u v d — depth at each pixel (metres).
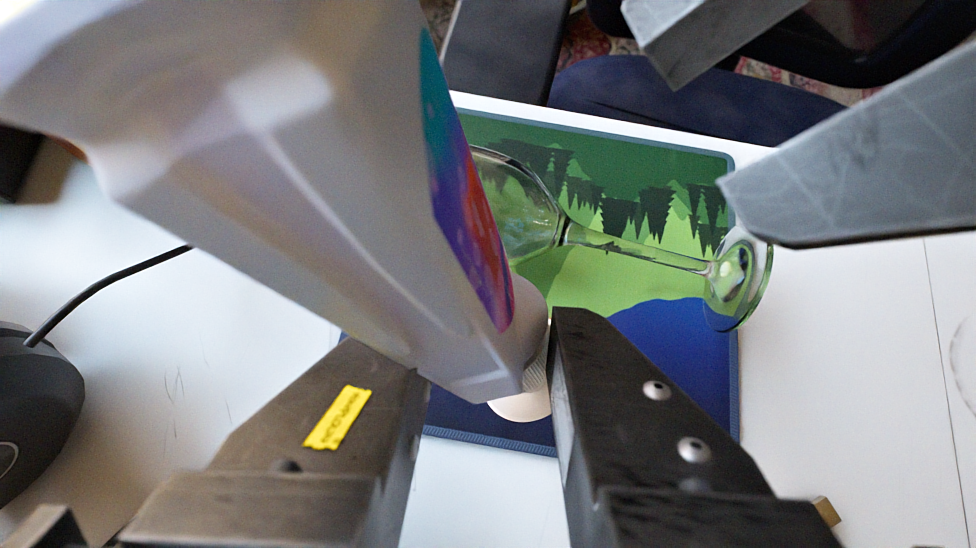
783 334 0.254
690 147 0.288
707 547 0.067
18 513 0.209
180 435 0.223
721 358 0.245
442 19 1.366
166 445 0.221
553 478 0.225
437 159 0.080
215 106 0.055
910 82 0.067
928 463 0.236
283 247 0.073
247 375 0.234
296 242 0.074
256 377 0.234
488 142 0.282
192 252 0.253
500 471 0.225
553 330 0.138
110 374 0.231
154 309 0.242
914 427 0.241
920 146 0.066
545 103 0.349
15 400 0.172
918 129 0.066
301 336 0.241
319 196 0.064
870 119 0.069
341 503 0.071
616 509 0.072
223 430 0.225
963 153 0.064
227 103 0.055
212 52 0.050
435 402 0.231
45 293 0.242
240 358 0.236
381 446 0.090
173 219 0.065
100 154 0.058
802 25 0.621
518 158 0.279
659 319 0.250
